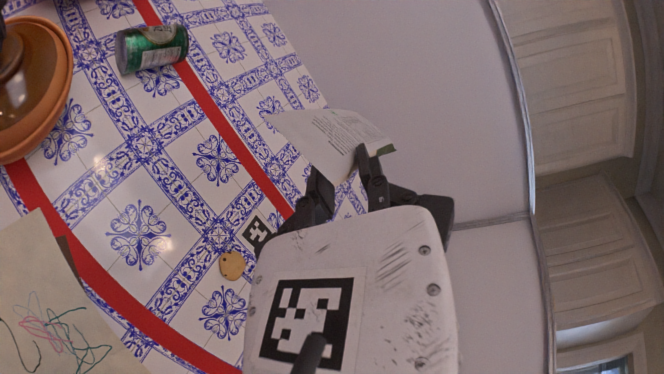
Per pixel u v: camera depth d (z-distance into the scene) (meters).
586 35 0.416
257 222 0.448
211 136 0.400
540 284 0.453
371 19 0.510
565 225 0.873
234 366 0.334
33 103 0.120
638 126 0.532
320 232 0.124
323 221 0.169
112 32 0.252
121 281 0.240
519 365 0.339
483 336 0.462
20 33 0.082
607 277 0.509
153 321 0.259
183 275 0.316
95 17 0.221
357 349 0.071
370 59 0.584
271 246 0.133
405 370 0.061
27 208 0.150
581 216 0.817
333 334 0.079
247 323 0.101
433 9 0.430
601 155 0.627
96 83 0.239
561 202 0.996
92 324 0.188
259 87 0.512
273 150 0.515
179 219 0.331
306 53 0.641
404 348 0.066
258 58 0.524
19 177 0.142
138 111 0.296
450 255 0.738
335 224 0.125
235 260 0.377
